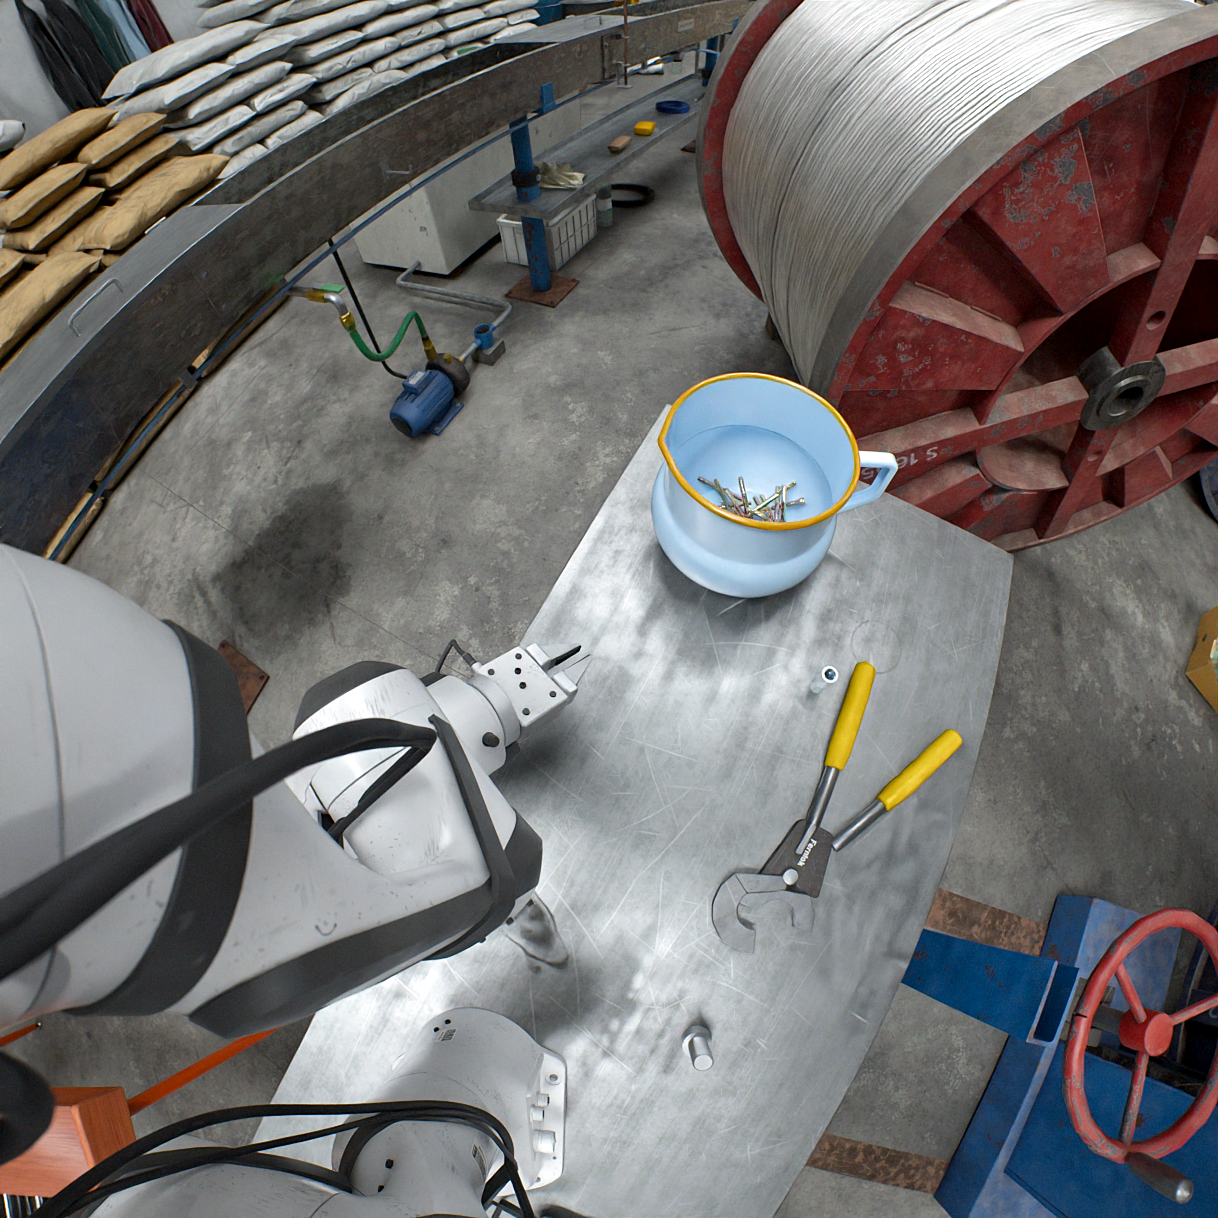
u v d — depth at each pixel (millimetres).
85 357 614
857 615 623
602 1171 370
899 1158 873
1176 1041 760
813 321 1000
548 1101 382
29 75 1370
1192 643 1449
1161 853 1156
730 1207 346
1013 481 1235
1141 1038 304
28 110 1477
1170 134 401
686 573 586
